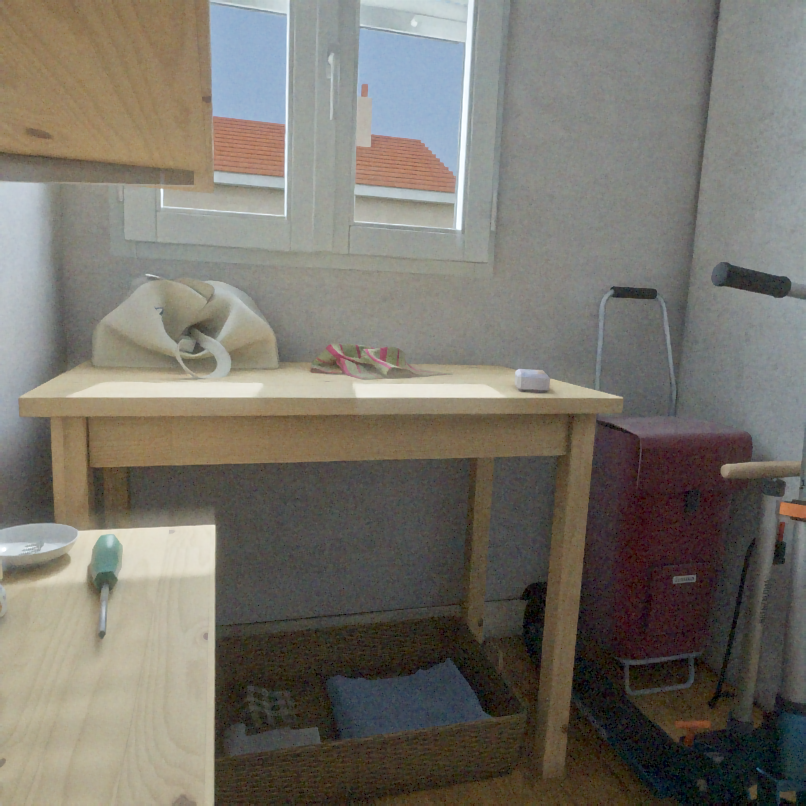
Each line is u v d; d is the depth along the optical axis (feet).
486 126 4.863
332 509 5.190
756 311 4.944
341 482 5.173
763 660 4.890
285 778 3.635
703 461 4.669
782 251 4.716
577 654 4.965
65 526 2.291
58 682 1.498
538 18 4.988
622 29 5.186
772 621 4.809
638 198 5.471
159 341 3.868
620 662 5.461
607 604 4.920
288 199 4.576
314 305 4.885
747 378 5.030
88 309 4.471
